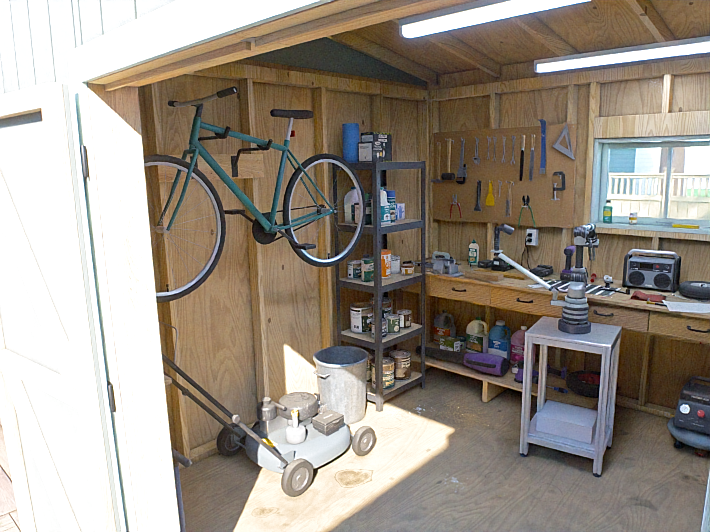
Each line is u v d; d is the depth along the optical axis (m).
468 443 3.253
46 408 1.899
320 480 2.905
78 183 1.527
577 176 3.745
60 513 1.912
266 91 3.295
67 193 1.503
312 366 3.859
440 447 3.216
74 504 1.898
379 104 3.952
